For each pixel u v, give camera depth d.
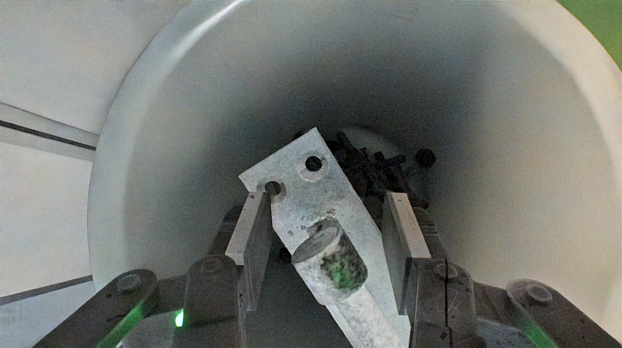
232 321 0.068
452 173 0.341
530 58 0.192
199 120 0.244
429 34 0.229
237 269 0.095
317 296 0.111
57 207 0.621
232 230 0.112
